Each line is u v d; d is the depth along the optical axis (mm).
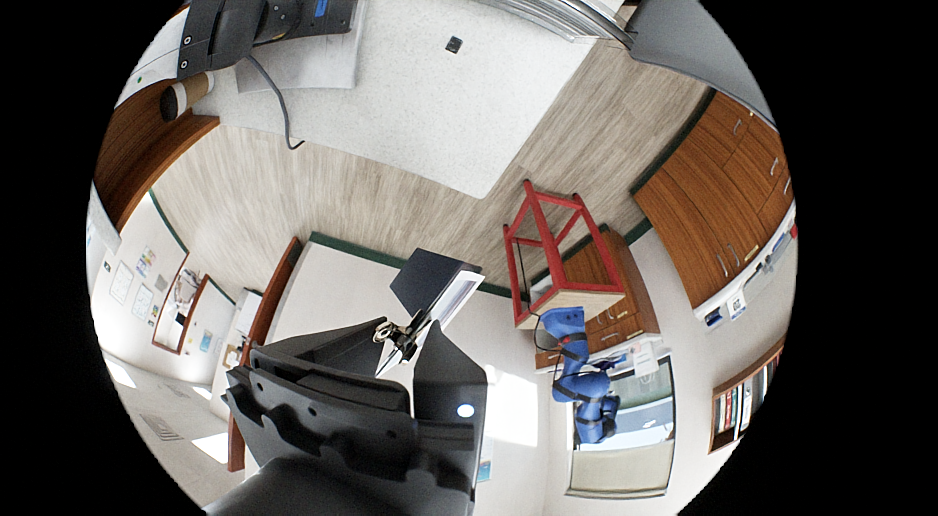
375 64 189
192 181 1083
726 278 322
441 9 135
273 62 152
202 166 983
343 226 1518
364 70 194
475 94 218
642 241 1180
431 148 282
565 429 1171
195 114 171
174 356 1552
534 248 1565
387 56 182
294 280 1306
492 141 266
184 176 1014
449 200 1277
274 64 155
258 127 236
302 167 1108
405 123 254
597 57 521
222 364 2211
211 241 1891
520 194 1194
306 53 155
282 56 149
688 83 353
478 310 1799
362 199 1306
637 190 981
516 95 212
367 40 163
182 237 1930
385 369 134
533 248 1566
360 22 137
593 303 740
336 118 244
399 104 233
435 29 156
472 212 1338
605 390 517
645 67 447
